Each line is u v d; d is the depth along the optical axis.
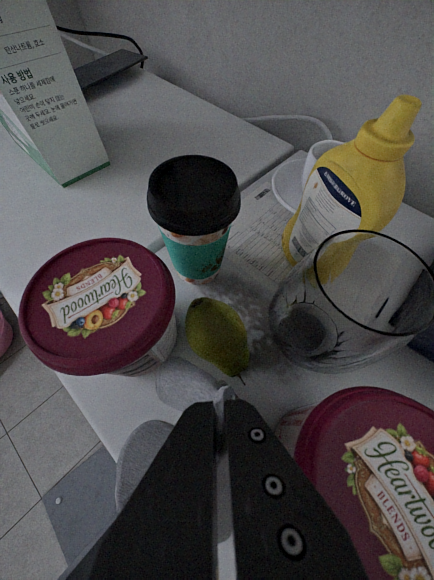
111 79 0.581
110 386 0.239
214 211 0.183
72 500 0.818
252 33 0.459
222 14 0.474
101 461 0.874
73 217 0.351
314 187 0.236
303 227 0.270
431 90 0.343
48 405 0.970
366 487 0.118
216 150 0.446
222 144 0.456
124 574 0.060
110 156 0.427
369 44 0.357
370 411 0.135
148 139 0.457
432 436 0.130
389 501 0.116
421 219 0.372
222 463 0.120
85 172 0.390
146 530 0.069
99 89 0.553
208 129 0.481
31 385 1.004
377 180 0.181
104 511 0.806
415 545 0.108
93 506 0.812
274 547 0.063
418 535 0.110
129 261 0.181
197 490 0.079
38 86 0.283
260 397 0.239
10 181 0.386
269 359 0.257
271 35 0.439
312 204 0.245
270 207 0.374
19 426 0.930
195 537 0.066
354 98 0.412
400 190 0.188
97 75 0.536
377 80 0.377
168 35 0.592
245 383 0.245
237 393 0.240
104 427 0.222
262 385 0.244
